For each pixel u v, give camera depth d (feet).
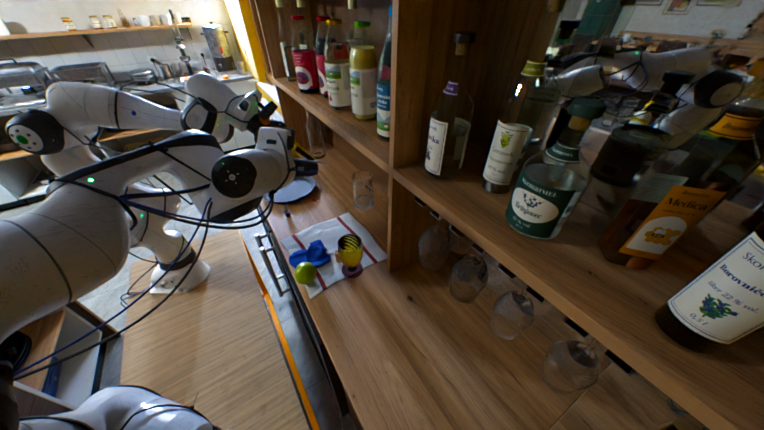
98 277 1.040
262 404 2.592
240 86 10.245
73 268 0.955
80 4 8.574
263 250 3.619
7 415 0.774
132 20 9.320
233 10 9.347
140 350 3.012
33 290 0.870
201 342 3.067
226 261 3.989
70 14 8.581
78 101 2.259
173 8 9.664
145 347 3.036
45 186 9.337
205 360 2.915
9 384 0.819
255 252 7.231
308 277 2.739
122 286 6.472
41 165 10.101
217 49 10.168
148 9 9.371
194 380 2.766
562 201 1.283
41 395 3.656
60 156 2.537
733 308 0.855
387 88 2.161
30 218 0.936
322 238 3.386
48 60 8.833
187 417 1.526
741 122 0.890
